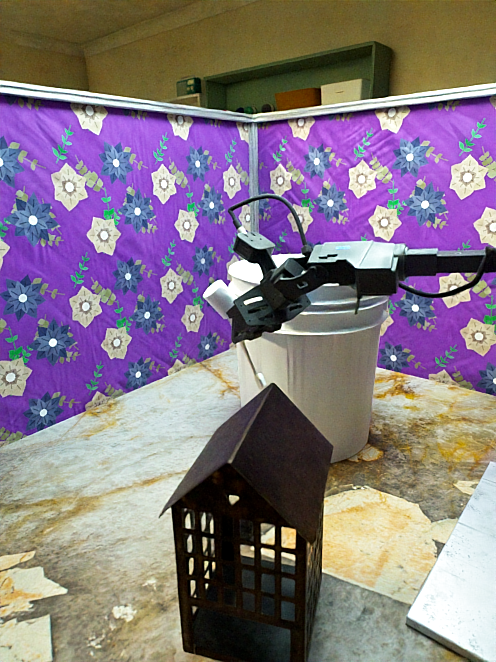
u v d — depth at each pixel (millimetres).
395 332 1260
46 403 1026
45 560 674
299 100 3133
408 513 750
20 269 928
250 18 3434
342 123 1205
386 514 749
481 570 623
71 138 961
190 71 3927
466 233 1085
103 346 1114
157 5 3644
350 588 616
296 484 468
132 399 1163
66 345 1038
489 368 1130
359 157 1199
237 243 677
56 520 753
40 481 852
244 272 977
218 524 465
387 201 1183
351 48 2776
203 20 3710
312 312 771
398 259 554
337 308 777
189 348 1345
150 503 787
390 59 2872
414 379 1239
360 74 3009
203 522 741
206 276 1345
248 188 1417
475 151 1030
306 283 632
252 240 675
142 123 1086
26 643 553
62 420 1065
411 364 1255
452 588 597
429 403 1108
